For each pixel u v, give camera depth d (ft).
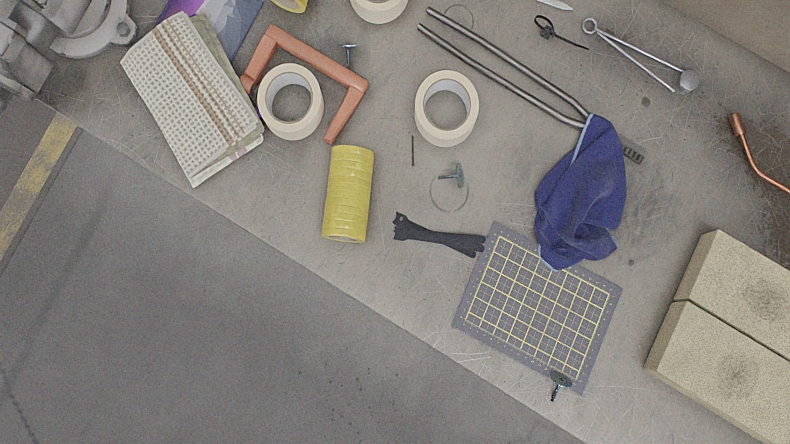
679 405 3.674
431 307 3.752
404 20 3.962
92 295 6.667
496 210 3.816
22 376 6.575
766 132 3.858
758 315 3.523
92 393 6.549
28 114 6.904
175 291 6.665
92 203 6.783
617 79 3.905
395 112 3.893
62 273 6.697
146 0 3.992
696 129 3.864
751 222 3.795
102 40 3.900
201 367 6.570
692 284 3.567
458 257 3.785
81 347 6.605
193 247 6.718
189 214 6.760
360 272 3.780
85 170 6.826
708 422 3.661
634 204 3.814
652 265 3.770
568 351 3.705
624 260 3.775
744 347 3.503
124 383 6.558
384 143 3.871
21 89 3.576
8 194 6.802
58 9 3.593
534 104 3.865
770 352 3.498
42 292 6.676
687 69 3.909
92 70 3.941
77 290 6.675
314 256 3.793
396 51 3.939
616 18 3.952
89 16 3.827
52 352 6.602
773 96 3.884
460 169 3.788
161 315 6.637
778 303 3.529
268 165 3.861
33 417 6.526
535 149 3.858
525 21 3.954
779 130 3.859
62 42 3.880
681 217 3.802
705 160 3.841
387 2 3.807
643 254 3.778
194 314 6.635
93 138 6.866
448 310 3.749
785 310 3.524
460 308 3.740
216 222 6.747
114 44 3.960
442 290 3.763
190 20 3.867
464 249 3.781
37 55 3.612
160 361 6.581
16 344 6.614
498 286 3.753
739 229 3.790
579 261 3.748
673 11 3.954
